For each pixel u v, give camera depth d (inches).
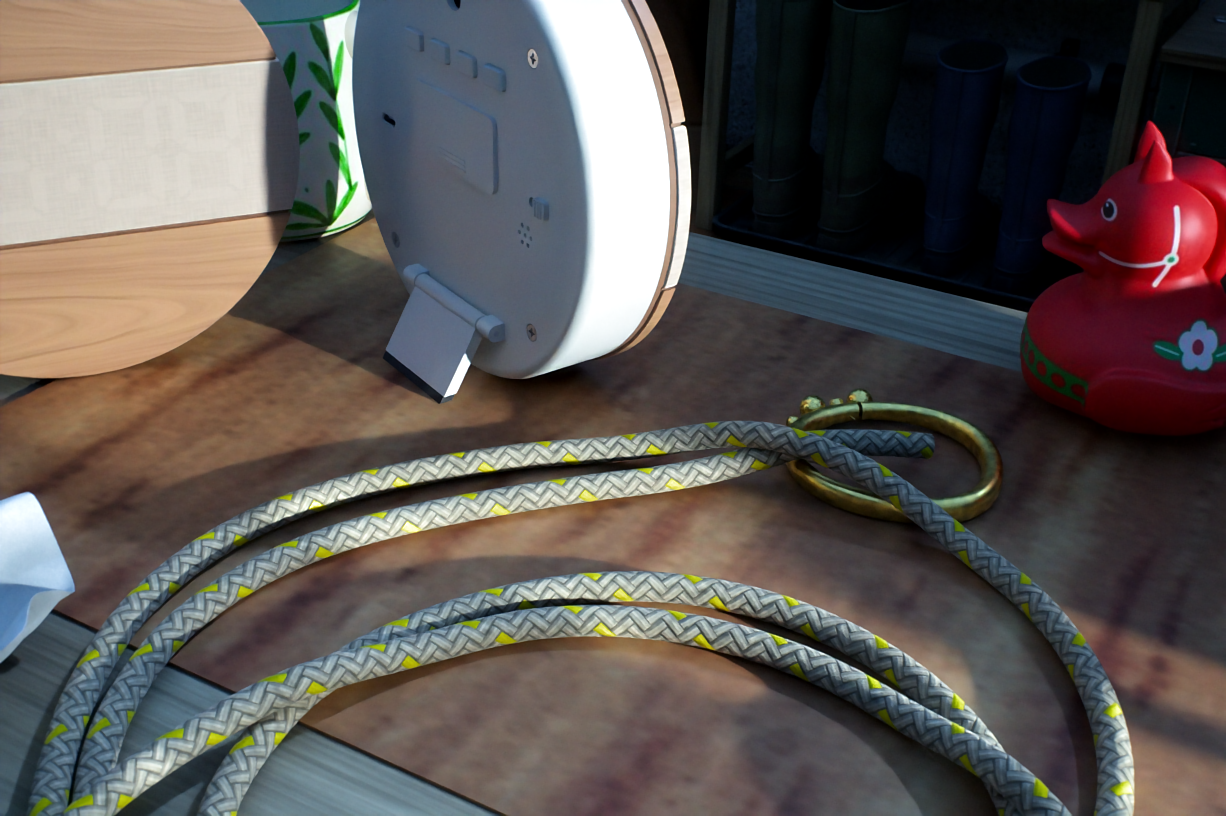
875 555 16.48
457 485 17.47
